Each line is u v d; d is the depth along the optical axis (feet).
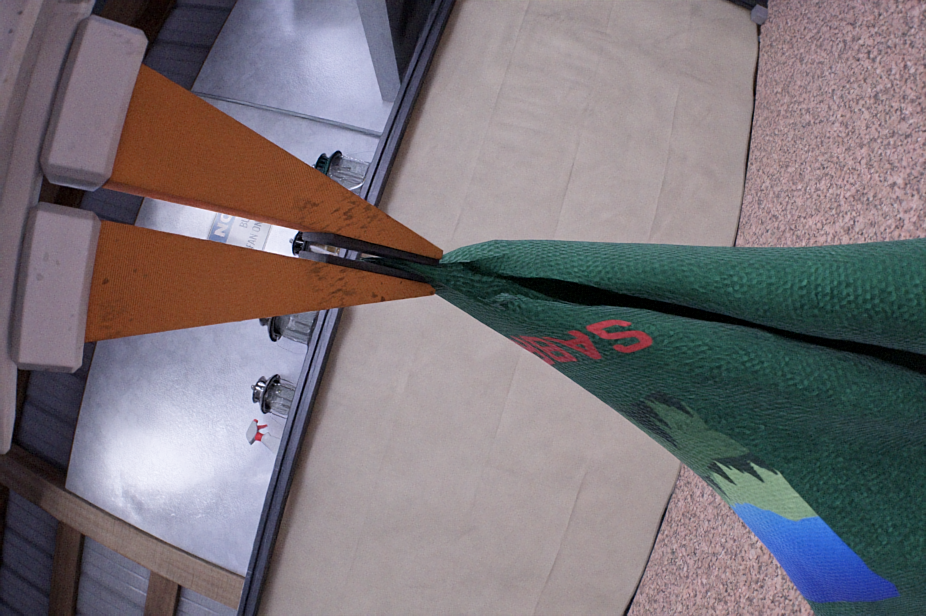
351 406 2.599
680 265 0.337
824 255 0.289
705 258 0.334
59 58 0.198
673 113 2.759
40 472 5.483
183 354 5.633
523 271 0.390
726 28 2.809
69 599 5.621
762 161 2.514
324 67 6.003
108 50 0.207
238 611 2.365
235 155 0.279
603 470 2.544
